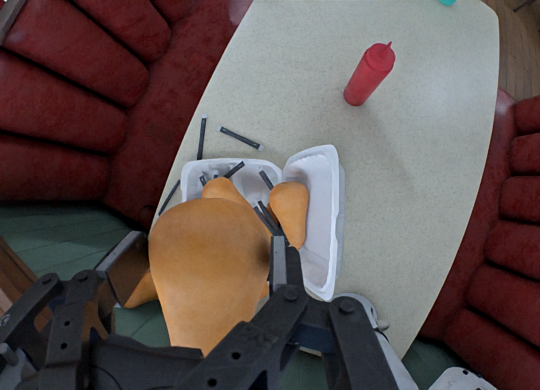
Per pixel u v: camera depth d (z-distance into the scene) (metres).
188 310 0.097
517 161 0.698
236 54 0.499
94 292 0.072
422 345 0.807
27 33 0.302
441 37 0.477
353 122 0.490
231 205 0.118
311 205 0.407
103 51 0.551
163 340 0.409
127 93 0.733
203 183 0.479
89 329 0.056
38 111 0.436
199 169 0.483
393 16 0.482
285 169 0.455
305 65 0.493
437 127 0.482
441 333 0.775
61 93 0.488
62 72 0.479
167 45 0.794
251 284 0.109
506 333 0.518
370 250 0.492
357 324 0.065
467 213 0.481
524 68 1.158
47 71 0.447
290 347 0.078
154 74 0.804
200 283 0.097
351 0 0.485
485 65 0.471
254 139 0.499
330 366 0.070
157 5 0.682
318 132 0.494
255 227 0.117
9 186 0.412
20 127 0.406
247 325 0.061
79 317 0.055
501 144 0.749
